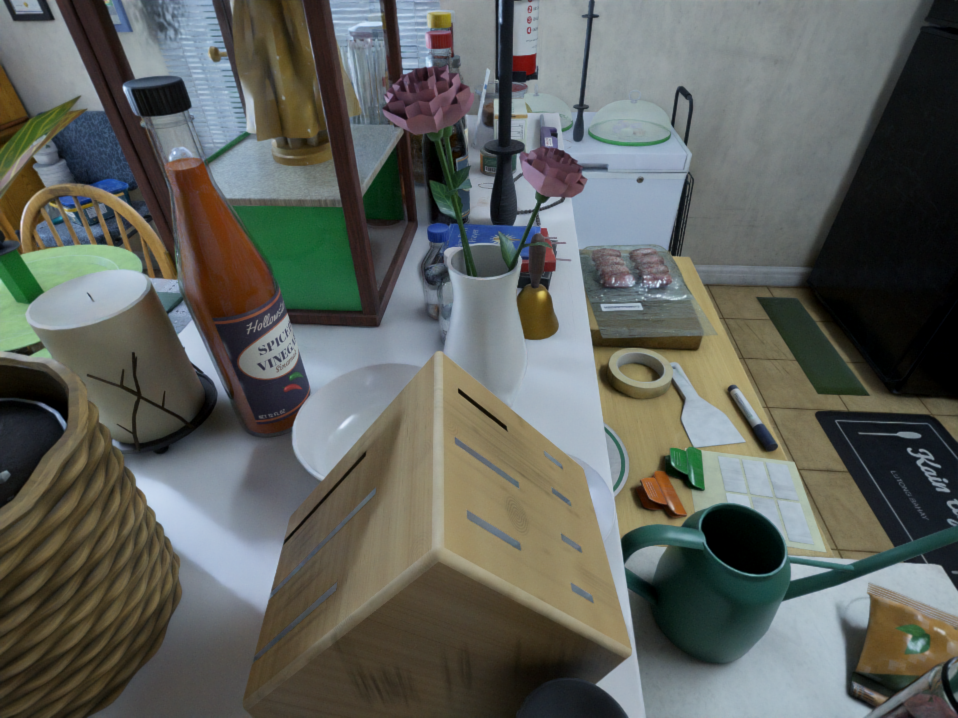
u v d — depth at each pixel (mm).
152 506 409
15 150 216
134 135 471
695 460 721
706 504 676
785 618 530
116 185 2436
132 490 310
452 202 329
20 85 2407
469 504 179
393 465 209
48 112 217
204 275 360
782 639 515
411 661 202
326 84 429
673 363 883
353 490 234
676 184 1859
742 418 793
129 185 2529
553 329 568
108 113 460
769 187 2405
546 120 1221
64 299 396
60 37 2261
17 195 2448
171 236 537
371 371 449
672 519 660
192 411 456
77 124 2383
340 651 192
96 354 378
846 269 2256
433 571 158
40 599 242
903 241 1926
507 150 692
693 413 796
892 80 2092
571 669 216
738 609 433
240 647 326
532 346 556
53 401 307
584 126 2061
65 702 278
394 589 166
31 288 859
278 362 419
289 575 255
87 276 416
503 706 241
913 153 1894
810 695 477
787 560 444
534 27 1178
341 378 438
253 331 391
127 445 435
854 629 520
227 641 329
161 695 306
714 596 437
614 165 1832
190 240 351
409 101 266
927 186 1822
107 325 371
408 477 192
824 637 515
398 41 624
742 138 2280
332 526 235
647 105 1876
